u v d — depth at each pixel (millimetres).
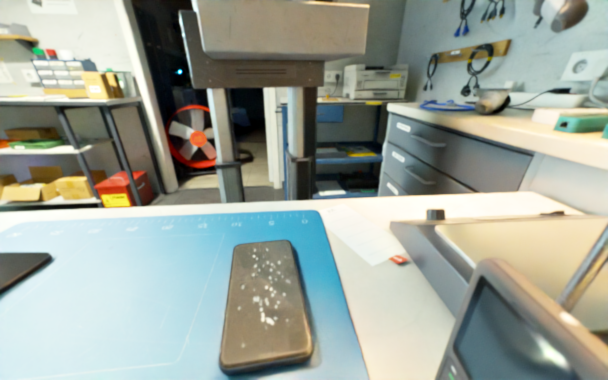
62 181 1859
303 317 210
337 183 2252
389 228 342
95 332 208
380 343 201
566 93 819
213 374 178
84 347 197
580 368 73
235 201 860
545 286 189
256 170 2976
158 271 273
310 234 337
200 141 2653
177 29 4827
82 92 1836
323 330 208
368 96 1711
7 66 1876
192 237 332
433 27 1558
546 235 250
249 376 176
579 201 417
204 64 635
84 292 248
